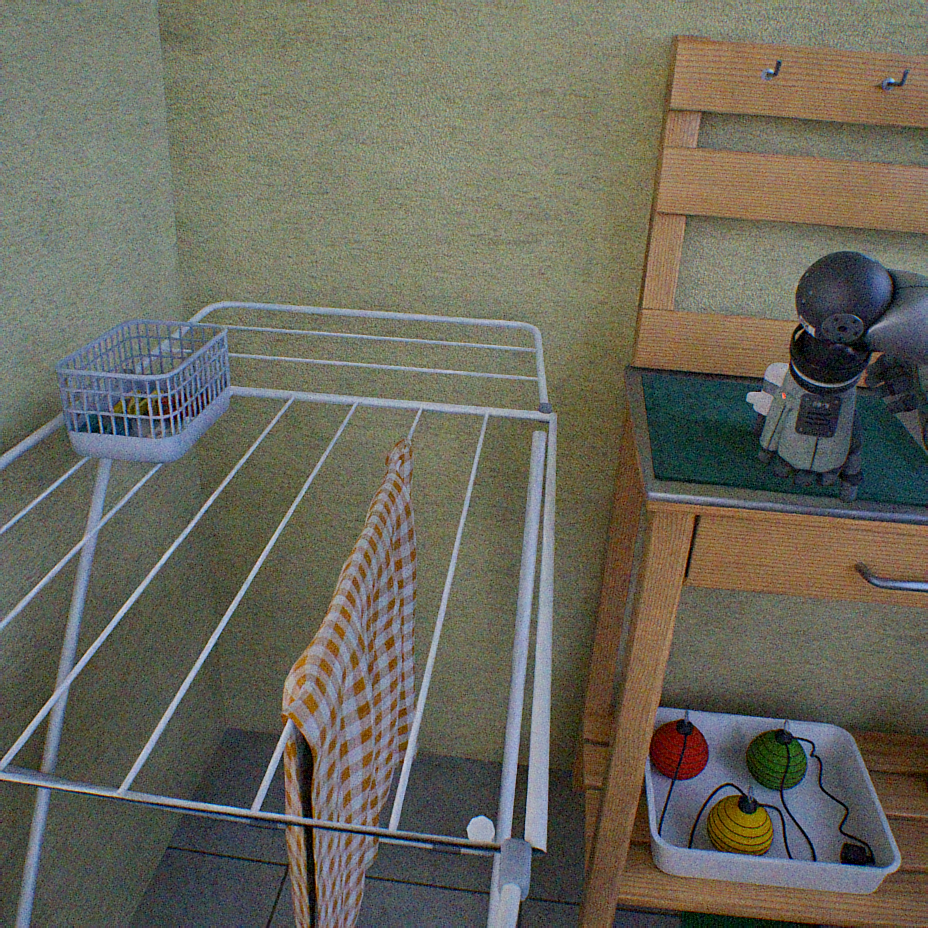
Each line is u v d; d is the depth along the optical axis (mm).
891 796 1344
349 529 1459
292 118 1175
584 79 1109
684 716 1343
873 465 931
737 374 1185
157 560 1309
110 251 1080
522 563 928
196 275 1293
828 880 1161
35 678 990
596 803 1318
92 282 1043
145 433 879
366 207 1217
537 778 479
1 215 850
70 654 937
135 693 1267
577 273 1222
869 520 845
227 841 1451
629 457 1277
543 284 1235
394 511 785
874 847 1217
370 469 1403
